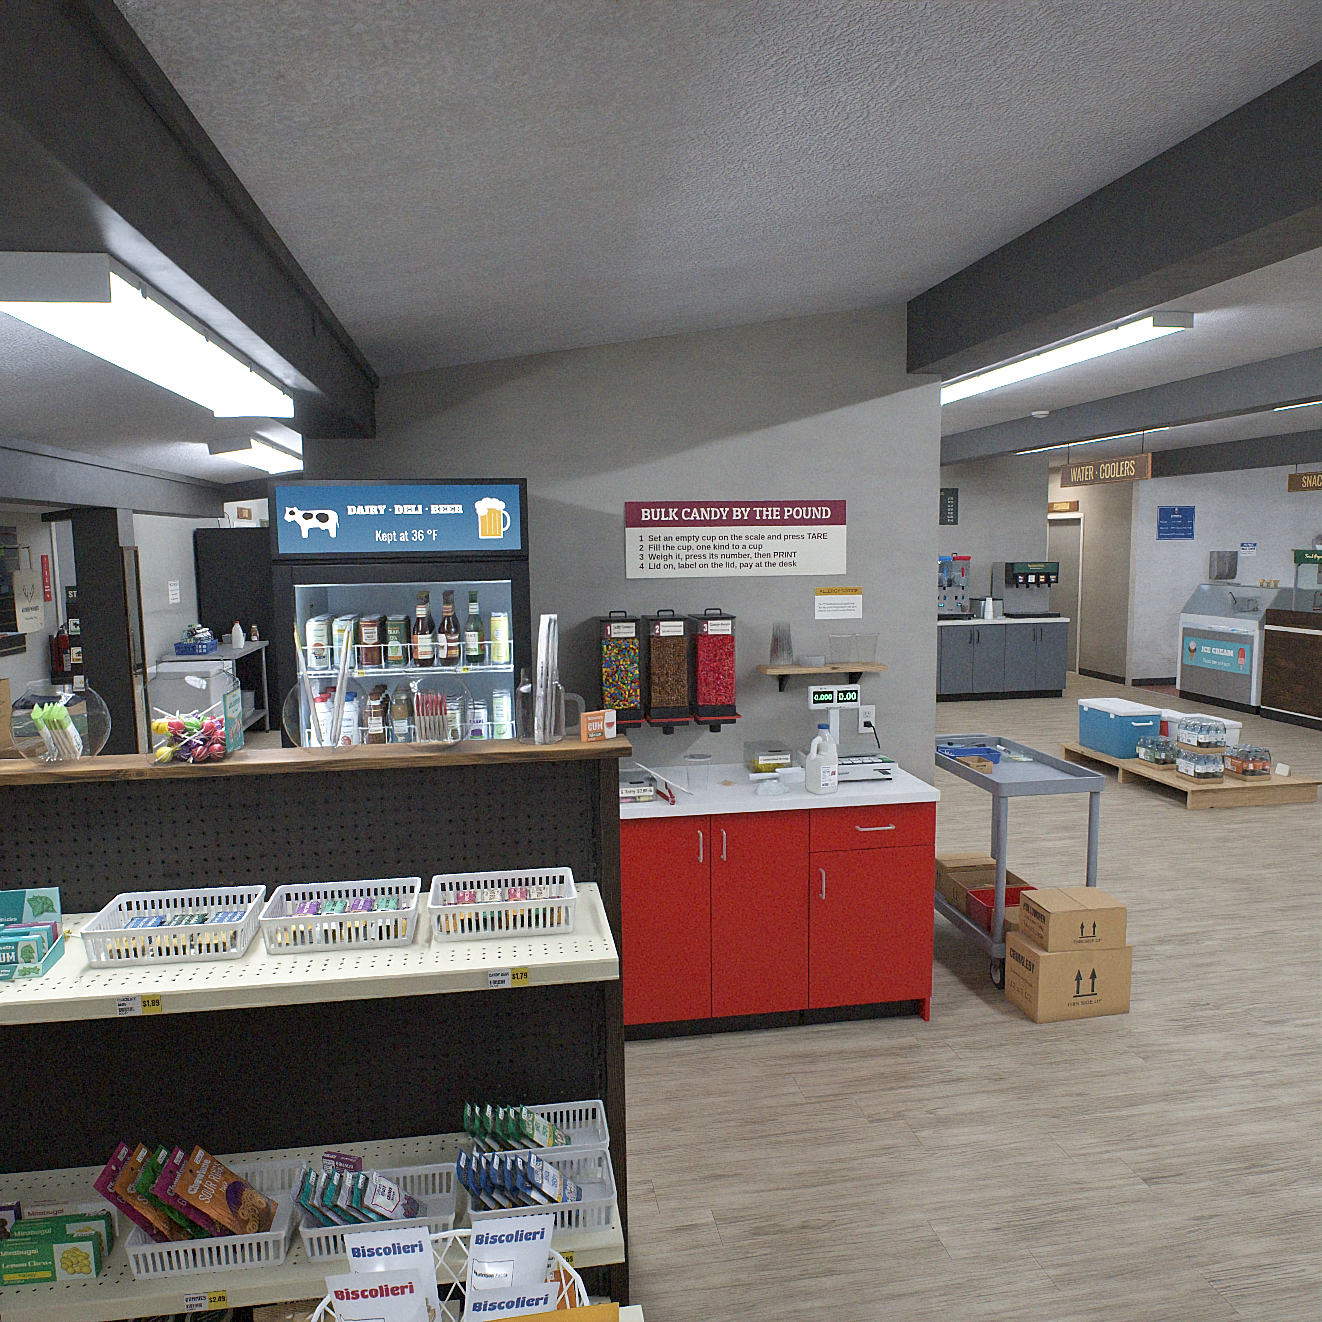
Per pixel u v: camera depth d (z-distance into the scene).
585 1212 1.766
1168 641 12.067
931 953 3.703
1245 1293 2.359
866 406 4.015
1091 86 1.916
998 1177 2.823
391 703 3.412
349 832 1.924
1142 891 5.088
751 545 4.000
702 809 3.470
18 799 1.823
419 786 1.935
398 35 1.312
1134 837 6.004
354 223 2.011
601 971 1.634
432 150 1.711
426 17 1.280
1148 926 4.629
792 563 4.034
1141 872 5.376
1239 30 1.749
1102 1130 3.037
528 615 3.095
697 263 2.813
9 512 5.983
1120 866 5.481
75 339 1.585
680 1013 3.575
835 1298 2.378
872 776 3.736
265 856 1.904
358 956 1.653
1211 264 2.430
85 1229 1.655
